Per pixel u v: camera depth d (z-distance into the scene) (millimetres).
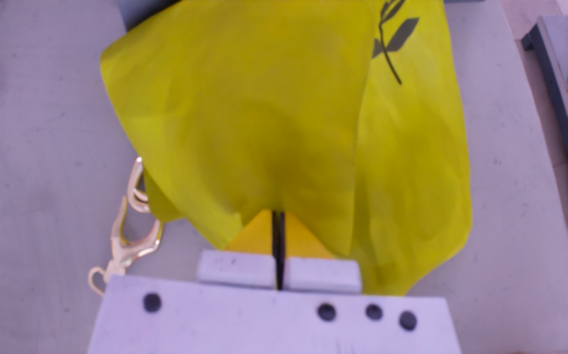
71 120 275
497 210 298
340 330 132
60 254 254
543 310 285
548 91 1498
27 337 238
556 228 302
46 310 245
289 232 176
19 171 262
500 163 307
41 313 244
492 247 291
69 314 247
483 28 335
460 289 281
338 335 131
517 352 232
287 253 166
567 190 1409
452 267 284
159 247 264
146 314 128
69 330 244
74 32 290
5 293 242
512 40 337
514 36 1531
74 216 261
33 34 286
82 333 245
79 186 266
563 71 1336
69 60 285
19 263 248
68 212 261
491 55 329
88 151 272
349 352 126
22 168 263
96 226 262
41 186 262
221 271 149
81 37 290
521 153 312
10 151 264
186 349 121
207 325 128
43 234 255
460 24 332
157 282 137
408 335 132
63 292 249
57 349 240
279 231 184
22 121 270
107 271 252
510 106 321
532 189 306
